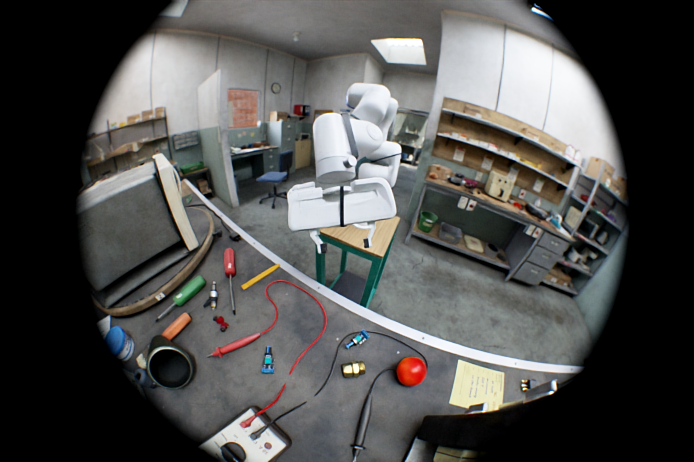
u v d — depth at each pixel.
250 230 1.904
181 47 1.029
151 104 1.115
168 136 1.521
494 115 1.354
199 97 1.755
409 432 0.125
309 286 0.395
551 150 0.991
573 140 0.835
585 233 0.836
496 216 1.808
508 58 0.930
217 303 0.291
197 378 0.139
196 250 0.358
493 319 1.083
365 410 0.159
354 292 1.099
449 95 1.541
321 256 0.841
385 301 1.310
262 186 3.168
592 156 0.656
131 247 0.179
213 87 1.448
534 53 0.690
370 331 0.305
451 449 0.058
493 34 0.862
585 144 0.725
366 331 0.304
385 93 0.425
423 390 0.193
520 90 1.042
